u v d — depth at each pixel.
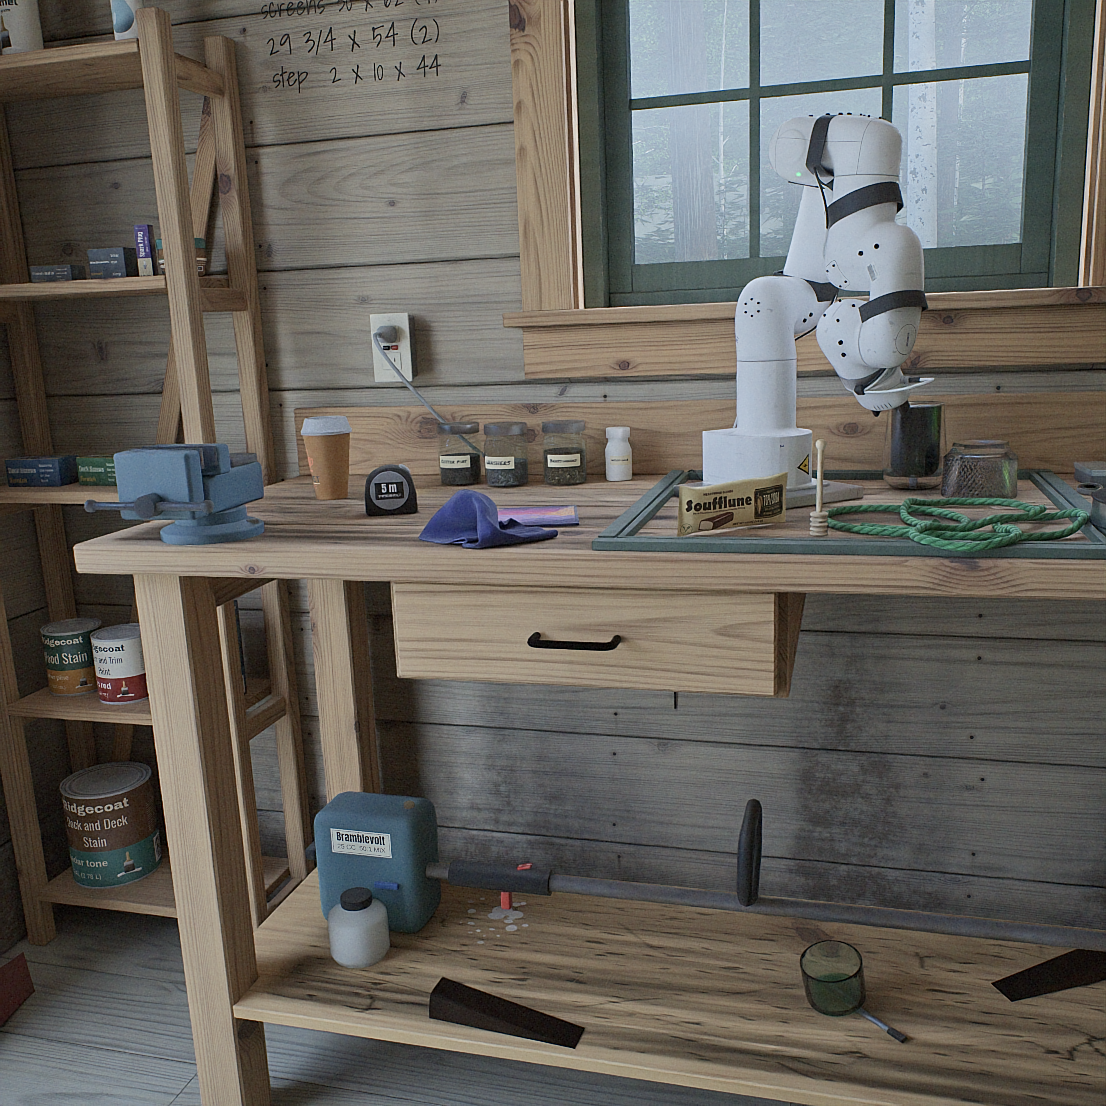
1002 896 1.806
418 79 1.764
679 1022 1.458
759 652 1.191
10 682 2.006
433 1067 1.718
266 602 2.007
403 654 1.311
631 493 1.593
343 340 1.901
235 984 1.541
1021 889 1.794
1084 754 1.719
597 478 1.755
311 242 1.877
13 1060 1.777
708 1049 1.402
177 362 1.740
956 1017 1.444
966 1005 1.468
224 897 1.509
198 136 1.889
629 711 1.913
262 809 2.182
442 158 1.783
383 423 1.873
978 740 1.759
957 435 1.626
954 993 1.494
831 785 1.843
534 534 1.269
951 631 1.732
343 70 1.794
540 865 2.030
